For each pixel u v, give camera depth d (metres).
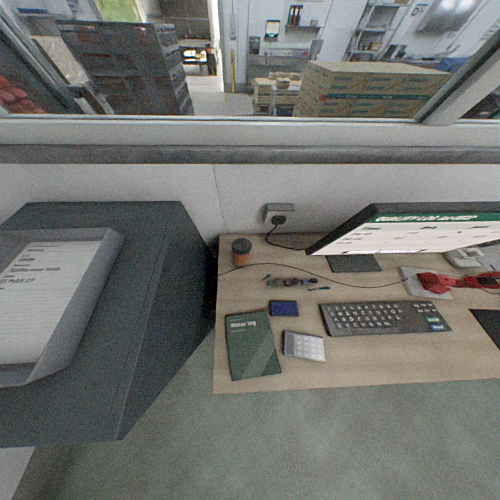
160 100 2.068
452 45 4.277
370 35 4.067
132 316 0.279
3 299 0.286
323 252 0.500
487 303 0.567
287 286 0.589
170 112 2.221
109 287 0.309
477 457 0.783
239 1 3.541
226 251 0.675
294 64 4.161
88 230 0.338
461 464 0.769
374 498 0.708
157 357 0.303
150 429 0.815
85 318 0.265
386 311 0.523
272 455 0.774
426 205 0.272
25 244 0.359
